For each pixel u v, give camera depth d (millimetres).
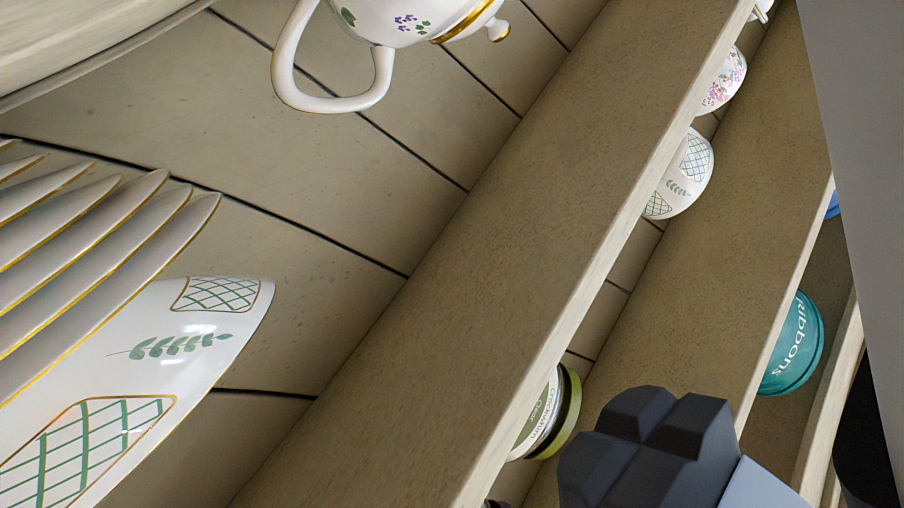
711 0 479
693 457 52
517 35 500
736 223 598
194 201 224
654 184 363
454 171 437
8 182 260
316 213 346
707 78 416
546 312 297
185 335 201
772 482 55
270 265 324
